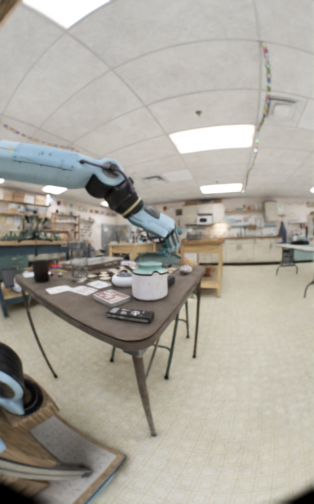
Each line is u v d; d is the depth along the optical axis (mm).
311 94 423
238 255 4446
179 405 448
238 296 2028
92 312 297
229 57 462
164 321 282
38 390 145
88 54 400
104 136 1688
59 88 668
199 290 883
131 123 1494
